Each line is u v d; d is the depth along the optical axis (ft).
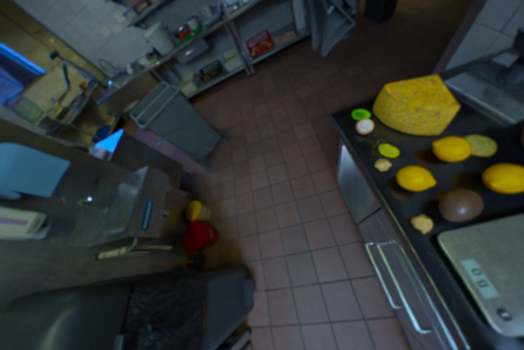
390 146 1.449
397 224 1.188
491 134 1.202
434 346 1.502
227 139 6.826
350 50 6.604
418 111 1.250
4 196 1.949
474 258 0.914
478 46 1.780
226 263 4.445
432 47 5.130
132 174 3.285
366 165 1.473
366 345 2.757
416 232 1.121
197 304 2.172
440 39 5.152
